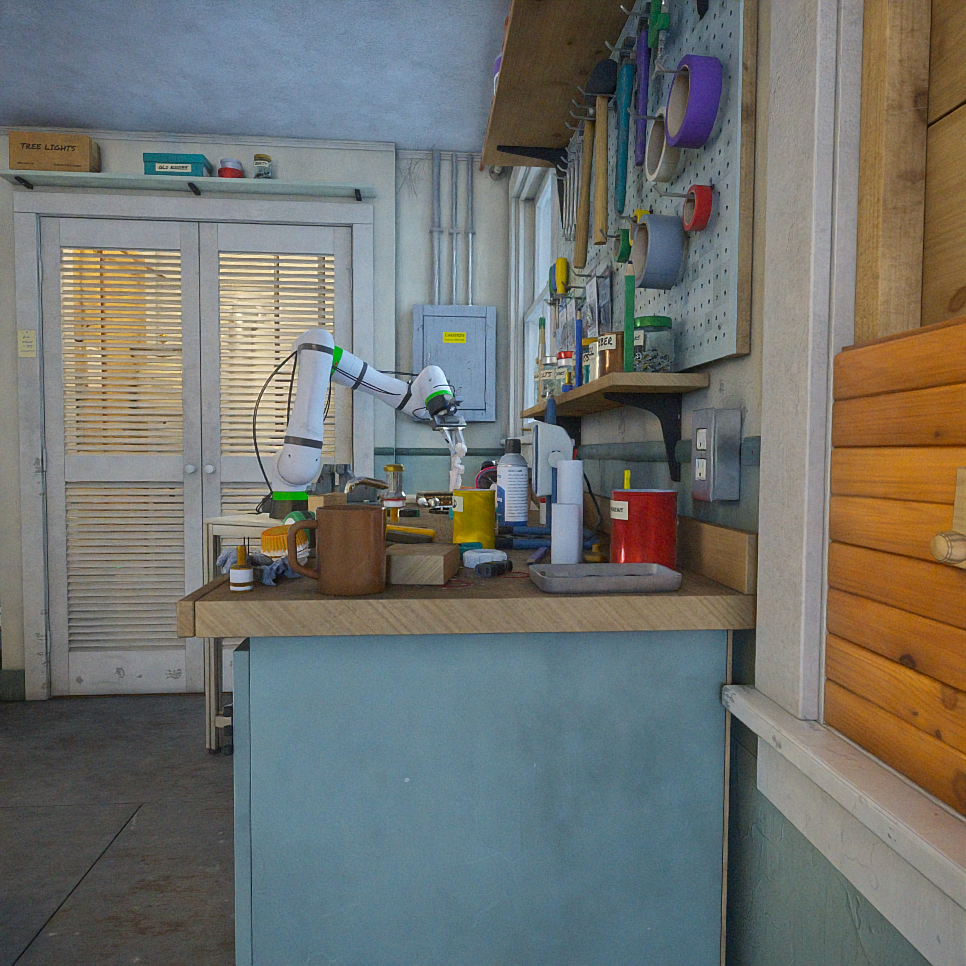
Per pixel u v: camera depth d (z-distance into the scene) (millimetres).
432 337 3177
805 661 715
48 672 3128
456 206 3234
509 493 1532
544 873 863
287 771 831
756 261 857
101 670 3149
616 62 1325
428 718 842
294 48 2404
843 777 595
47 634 3110
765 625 789
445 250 3259
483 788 852
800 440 717
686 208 951
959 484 505
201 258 3104
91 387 3109
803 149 712
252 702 823
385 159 3150
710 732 873
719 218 908
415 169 3231
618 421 1469
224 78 2600
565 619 820
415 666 838
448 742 845
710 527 940
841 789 592
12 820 2103
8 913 1681
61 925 1639
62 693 3139
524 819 858
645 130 1127
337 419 3186
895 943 602
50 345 3067
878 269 659
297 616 793
